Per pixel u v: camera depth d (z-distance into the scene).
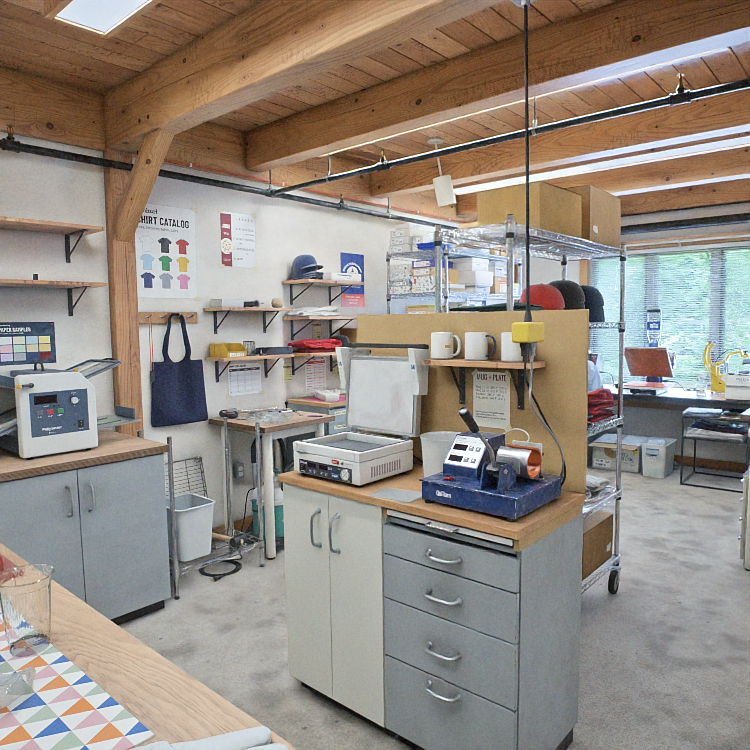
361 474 2.064
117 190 3.370
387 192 4.893
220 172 3.918
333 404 4.178
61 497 2.621
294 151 3.737
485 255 5.092
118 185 3.373
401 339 2.422
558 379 1.996
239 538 3.508
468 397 2.233
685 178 4.587
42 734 0.817
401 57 2.936
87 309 3.346
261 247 4.234
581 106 3.631
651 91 3.387
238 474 4.119
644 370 5.566
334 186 4.698
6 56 2.811
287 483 2.273
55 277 3.209
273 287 4.331
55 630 1.113
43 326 3.174
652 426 6.141
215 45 2.612
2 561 1.342
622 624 2.847
